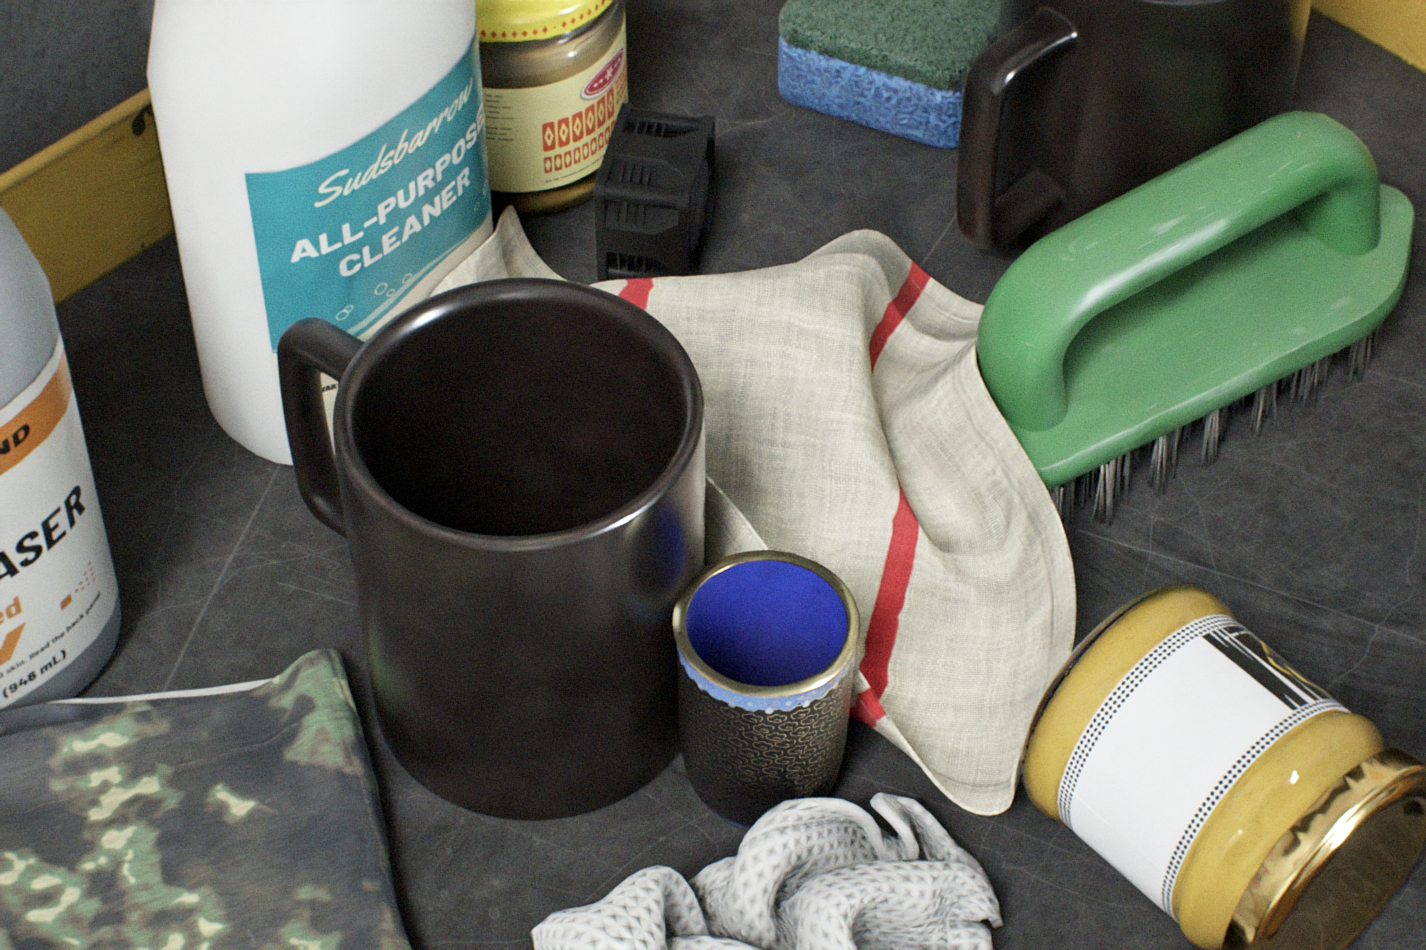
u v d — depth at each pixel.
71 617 0.789
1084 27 0.851
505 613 0.722
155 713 0.801
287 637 0.827
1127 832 0.734
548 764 0.767
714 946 0.720
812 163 0.952
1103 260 0.804
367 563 0.738
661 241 0.896
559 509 0.818
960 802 0.770
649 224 0.894
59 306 0.910
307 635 0.827
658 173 0.893
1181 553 0.847
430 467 0.791
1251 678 0.732
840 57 0.946
